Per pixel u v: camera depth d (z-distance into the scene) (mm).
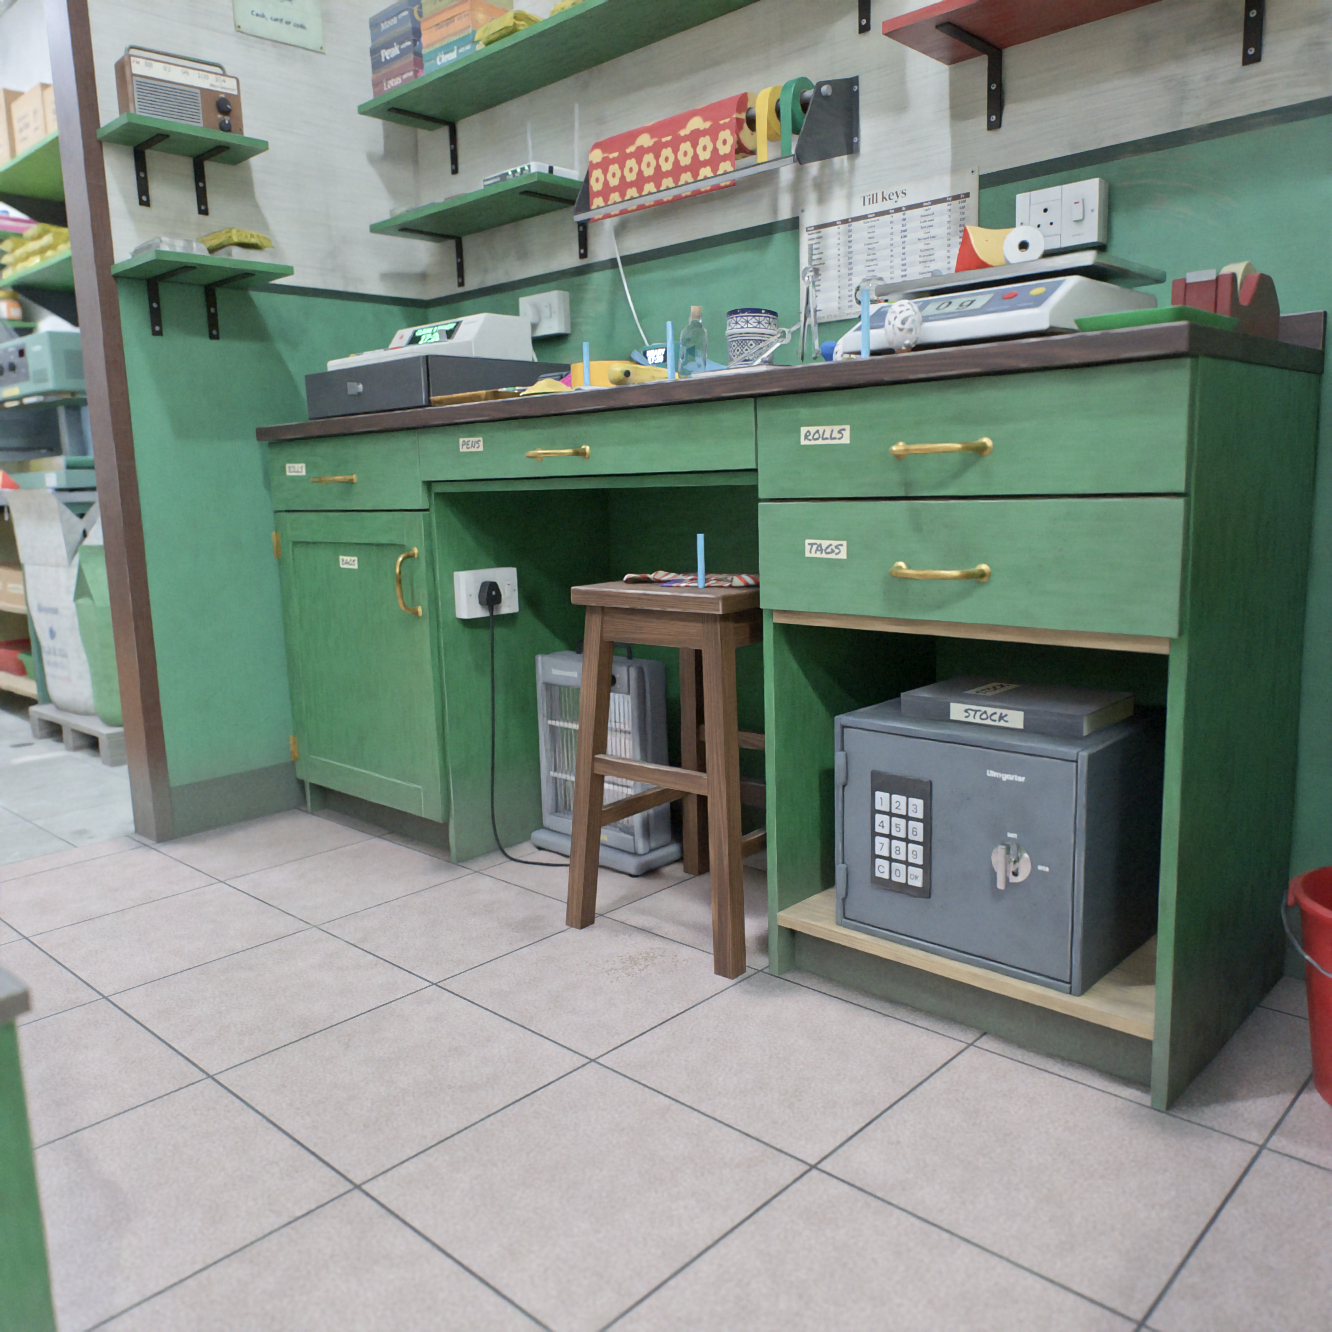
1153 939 1495
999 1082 1341
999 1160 1190
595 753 1798
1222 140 1503
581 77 2287
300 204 2482
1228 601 1269
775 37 1958
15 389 3733
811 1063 1398
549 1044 1466
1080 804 1303
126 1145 1269
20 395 3716
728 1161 1203
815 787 1670
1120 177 1598
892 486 1378
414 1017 1553
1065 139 1643
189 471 2356
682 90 2114
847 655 1701
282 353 2482
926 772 1442
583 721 1800
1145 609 1188
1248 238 1497
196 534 2378
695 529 2227
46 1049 1496
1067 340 1182
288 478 2376
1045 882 1349
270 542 2500
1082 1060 1374
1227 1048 1402
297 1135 1278
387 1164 1218
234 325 2398
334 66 2511
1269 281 1384
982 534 1304
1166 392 1144
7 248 4001
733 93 2035
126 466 2257
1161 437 1153
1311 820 1542
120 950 1814
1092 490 1209
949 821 1428
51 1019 1582
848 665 1705
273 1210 1146
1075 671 1731
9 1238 768
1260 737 1407
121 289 2226
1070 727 1357
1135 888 1439
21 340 3636
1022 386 1247
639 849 2072
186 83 2173
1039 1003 1359
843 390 1407
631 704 2036
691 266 2158
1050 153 1661
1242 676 1331
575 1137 1257
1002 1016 1442
